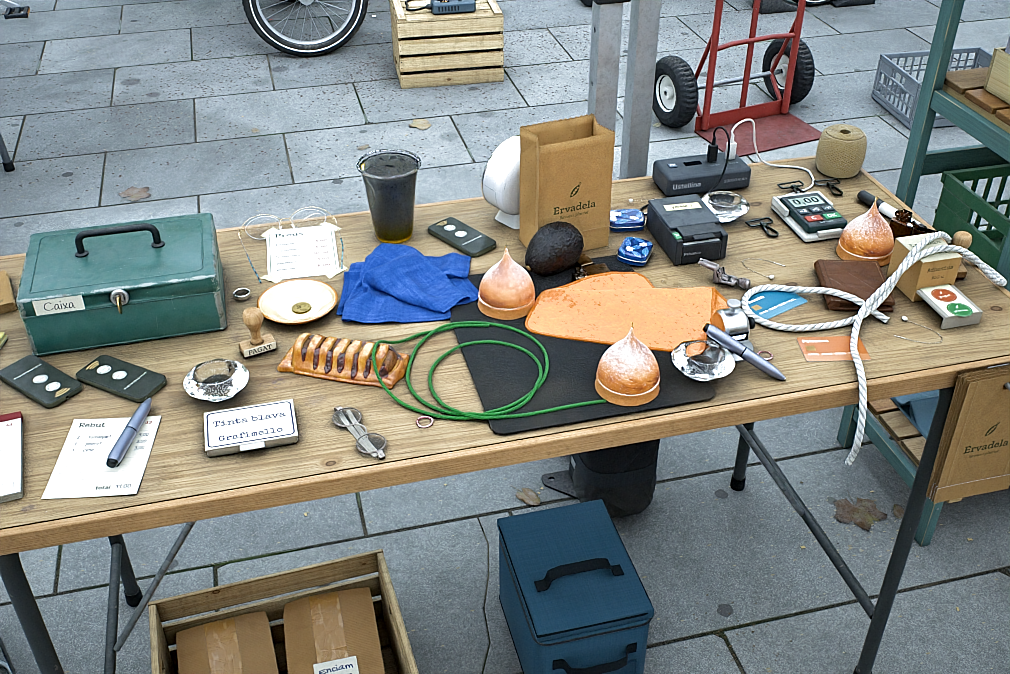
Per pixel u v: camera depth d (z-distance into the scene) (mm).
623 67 4200
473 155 3557
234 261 1585
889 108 3822
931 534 2089
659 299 1477
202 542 2123
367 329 1440
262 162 3519
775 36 3614
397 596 2008
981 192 3330
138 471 1209
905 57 3864
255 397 1320
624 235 1645
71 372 1363
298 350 1352
